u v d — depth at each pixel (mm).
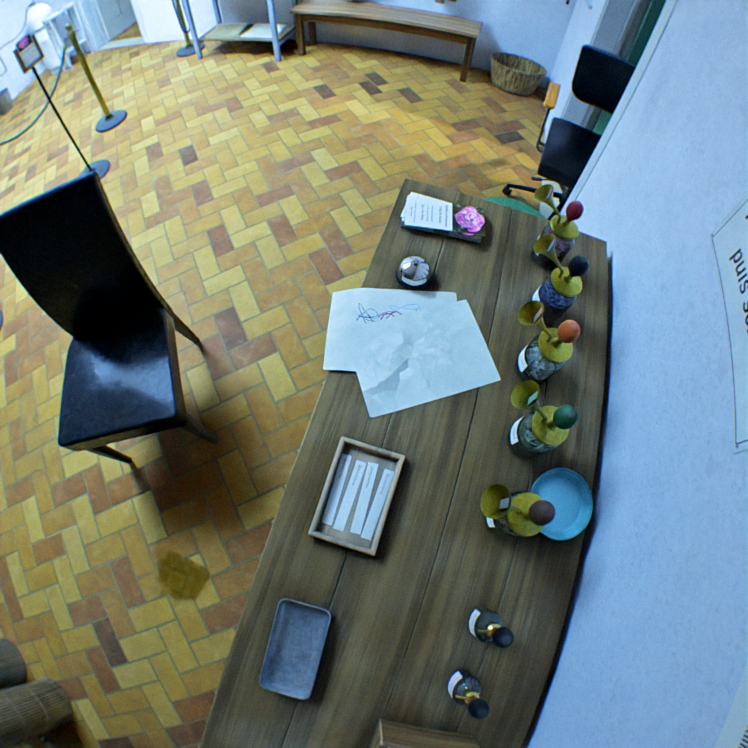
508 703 597
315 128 2421
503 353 881
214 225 2075
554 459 791
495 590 690
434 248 987
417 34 2459
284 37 2708
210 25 2946
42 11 2318
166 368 1251
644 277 825
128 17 3380
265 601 672
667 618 429
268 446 1628
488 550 720
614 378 871
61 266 1045
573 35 2009
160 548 1440
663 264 745
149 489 1533
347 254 2008
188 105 2569
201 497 1534
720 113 535
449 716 589
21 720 755
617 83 1484
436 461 787
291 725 574
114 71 2931
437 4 2417
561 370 870
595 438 809
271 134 2392
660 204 790
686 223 667
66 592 1318
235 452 1613
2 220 860
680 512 502
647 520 581
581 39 1782
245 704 586
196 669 1255
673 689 338
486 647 646
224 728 560
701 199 615
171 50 3029
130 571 1391
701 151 616
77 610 1293
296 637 644
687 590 416
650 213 838
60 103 2765
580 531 710
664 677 368
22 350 1756
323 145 2346
